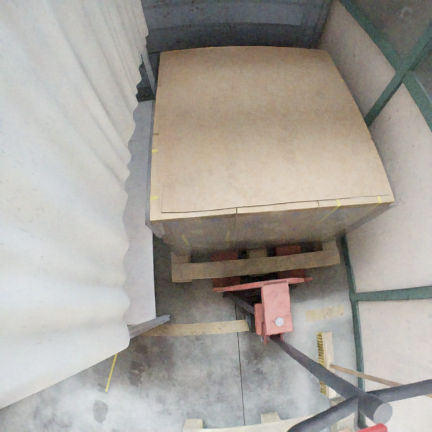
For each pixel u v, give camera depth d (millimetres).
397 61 717
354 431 1031
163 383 1191
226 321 1310
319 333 1235
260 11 1149
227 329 1295
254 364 1223
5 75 221
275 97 888
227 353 1249
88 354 377
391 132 877
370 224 1125
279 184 758
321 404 1116
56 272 341
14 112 255
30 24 249
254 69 949
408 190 821
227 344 1266
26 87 263
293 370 1200
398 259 904
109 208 614
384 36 751
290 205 739
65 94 384
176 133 832
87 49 451
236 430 981
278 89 904
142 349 1258
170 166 787
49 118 330
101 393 1158
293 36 1315
